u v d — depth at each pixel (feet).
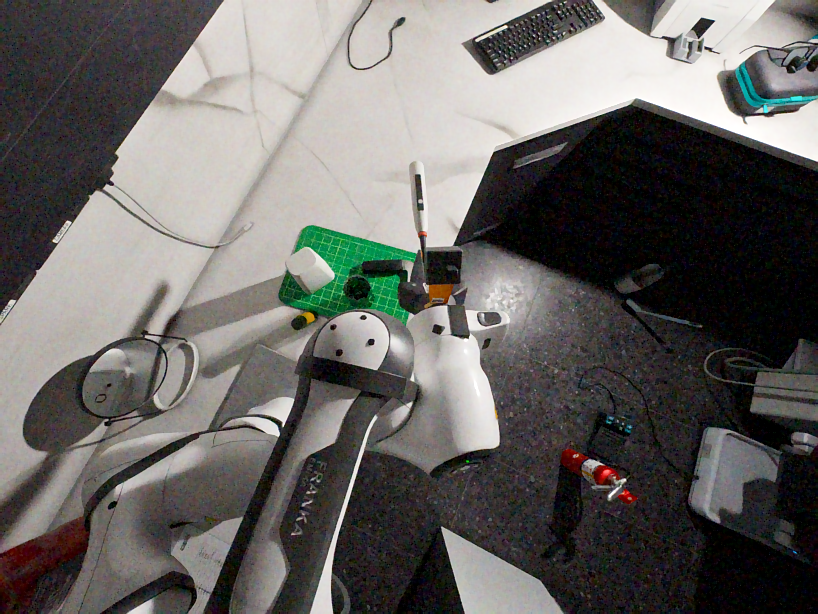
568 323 5.821
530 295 5.926
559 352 5.711
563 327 5.805
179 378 2.518
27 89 0.547
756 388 5.234
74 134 0.633
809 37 3.281
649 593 4.950
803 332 5.809
